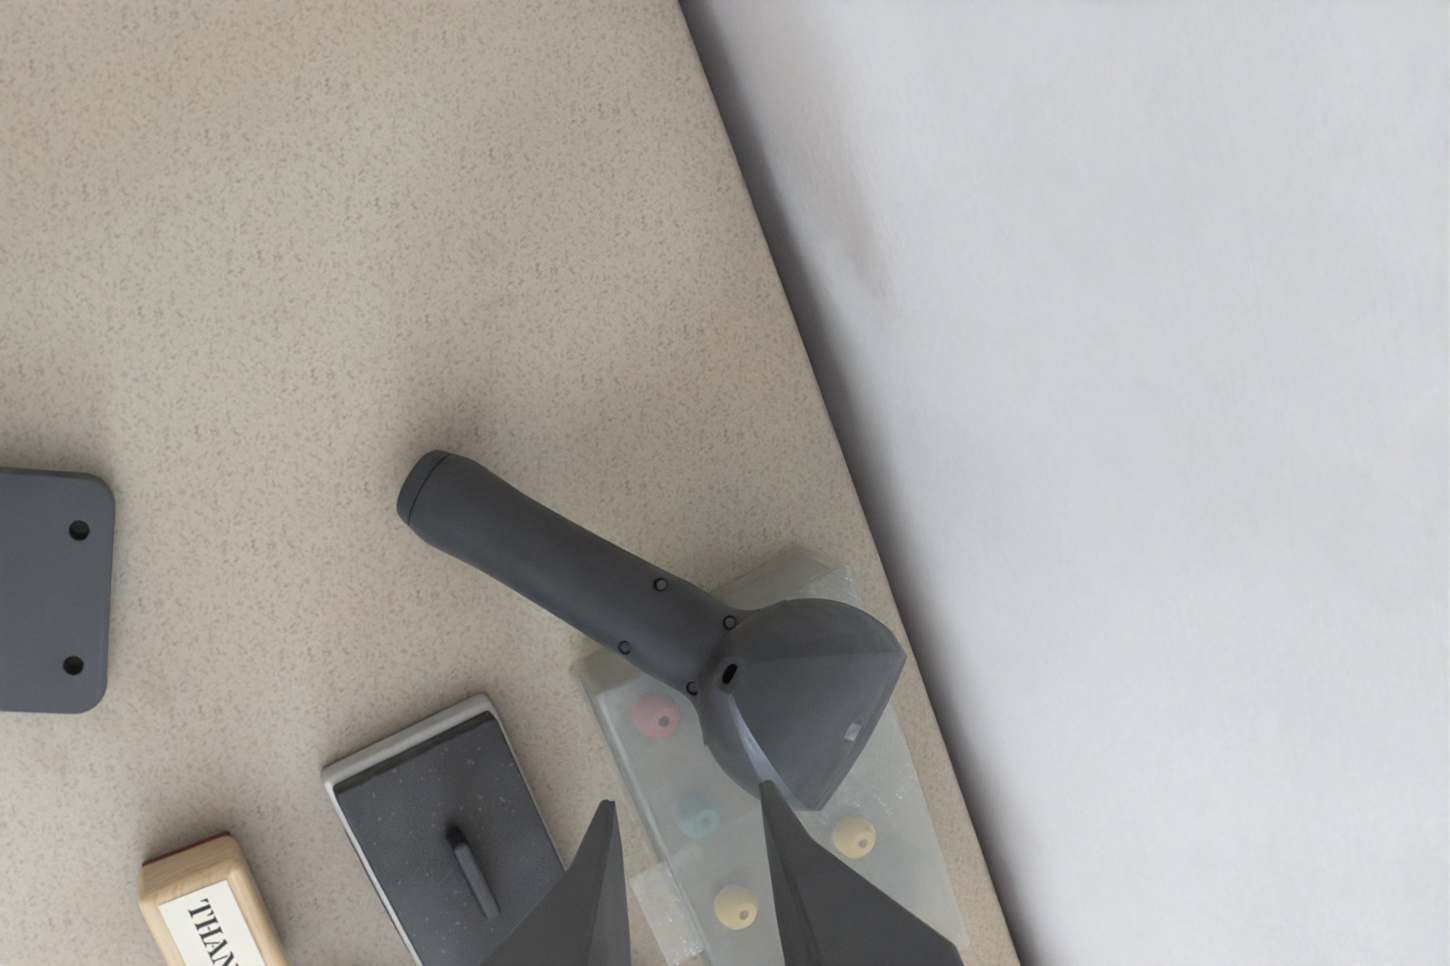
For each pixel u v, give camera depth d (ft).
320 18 1.200
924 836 1.687
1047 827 1.648
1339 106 0.761
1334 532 0.943
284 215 1.219
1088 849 1.570
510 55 1.289
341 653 1.314
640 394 1.413
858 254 1.396
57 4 1.090
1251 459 0.992
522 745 1.419
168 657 1.236
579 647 1.430
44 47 1.092
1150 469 1.117
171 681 1.241
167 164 1.162
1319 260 0.837
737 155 1.537
